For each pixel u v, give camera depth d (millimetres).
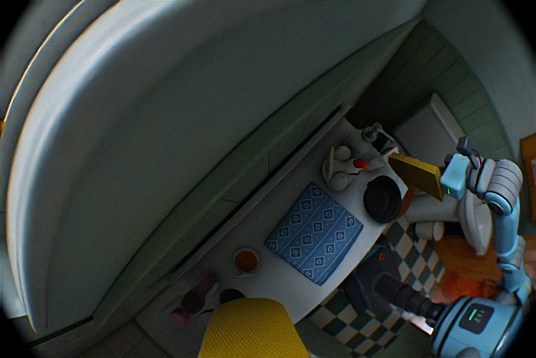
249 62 87
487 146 371
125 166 70
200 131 106
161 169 100
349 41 155
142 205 107
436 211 838
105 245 89
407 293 578
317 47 124
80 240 60
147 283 240
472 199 419
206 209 157
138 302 331
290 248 418
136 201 97
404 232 1175
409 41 476
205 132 112
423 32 367
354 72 191
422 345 567
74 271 60
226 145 153
